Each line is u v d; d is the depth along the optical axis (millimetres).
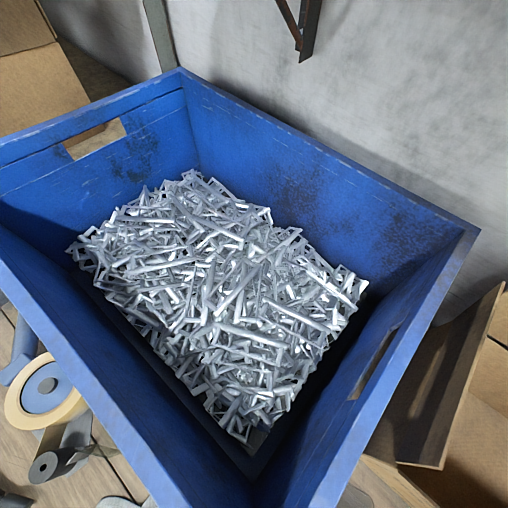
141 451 194
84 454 396
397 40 297
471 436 445
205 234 478
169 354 387
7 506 369
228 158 553
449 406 243
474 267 411
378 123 366
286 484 256
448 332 366
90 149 581
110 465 410
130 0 543
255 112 421
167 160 574
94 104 412
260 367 384
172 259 458
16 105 482
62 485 397
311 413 366
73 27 771
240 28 415
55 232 479
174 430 280
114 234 487
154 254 442
